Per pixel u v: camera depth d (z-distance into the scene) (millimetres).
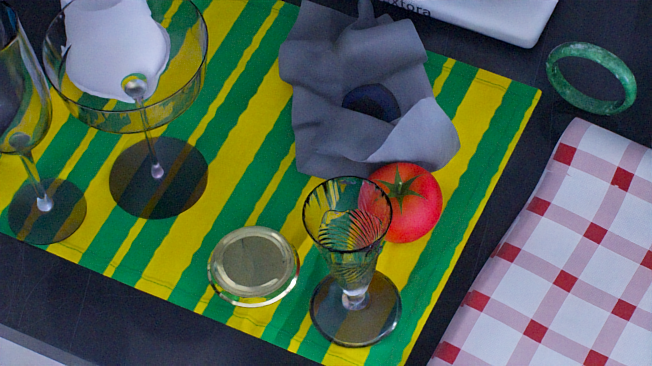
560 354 1037
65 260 1106
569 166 1109
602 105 1146
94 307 1083
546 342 1043
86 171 1147
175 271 1094
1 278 1100
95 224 1121
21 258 1109
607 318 1050
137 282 1092
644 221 1087
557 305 1058
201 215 1120
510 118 1154
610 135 1116
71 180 1143
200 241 1107
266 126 1161
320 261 1093
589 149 1107
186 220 1118
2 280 1099
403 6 1207
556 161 1113
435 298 1072
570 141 1111
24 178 1147
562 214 1096
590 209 1097
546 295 1062
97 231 1117
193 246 1105
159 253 1104
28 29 1228
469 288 1076
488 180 1124
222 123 1165
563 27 1200
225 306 1077
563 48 1111
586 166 1106
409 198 1066
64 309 1083
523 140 1143
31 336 1075
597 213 1096
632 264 1073
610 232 1088
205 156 1149
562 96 1150
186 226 1116
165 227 1116
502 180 1124
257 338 1063
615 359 1033
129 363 1057
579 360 1034
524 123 1151
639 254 1077
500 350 1039
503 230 1101
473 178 1126
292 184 1131
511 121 1152
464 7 1185
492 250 1092
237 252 1089
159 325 1072
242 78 1188
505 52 1190
